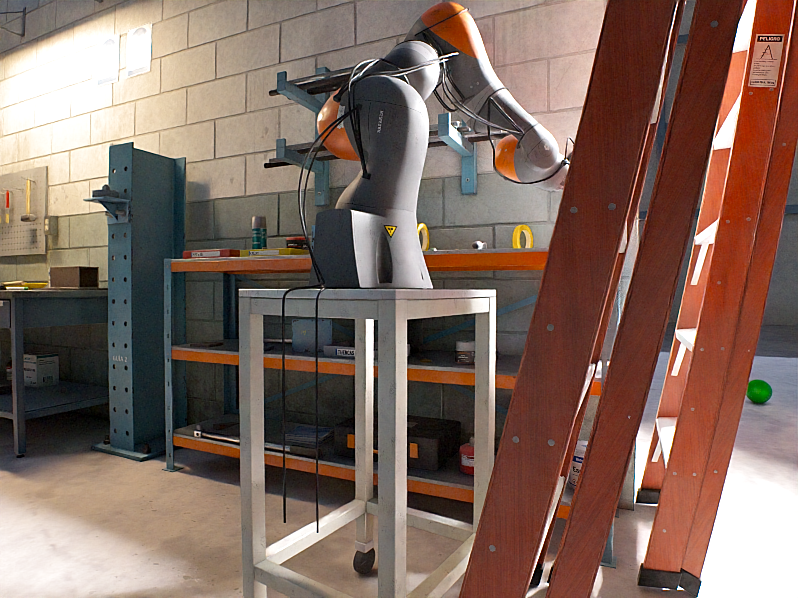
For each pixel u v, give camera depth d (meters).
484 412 1.109
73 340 2.955
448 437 1.727
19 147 3.193
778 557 1.349
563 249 0.615
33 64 3.126
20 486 1.835
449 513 1.679
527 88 1.813
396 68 1.099
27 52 3.157
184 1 2.540
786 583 1.222
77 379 2.944
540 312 0.624
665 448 1.360
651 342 0.582
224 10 2.423
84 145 2.894
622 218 0.588
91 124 2.865
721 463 1.171
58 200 3.006
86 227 2.889
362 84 0.985
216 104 2.447
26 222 3.129
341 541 1.486
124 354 2.228
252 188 2.354
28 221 3.050
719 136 1.473
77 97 2.923
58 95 3.006
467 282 1.919
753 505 1.695
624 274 1.685
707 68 0.564
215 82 2.449
